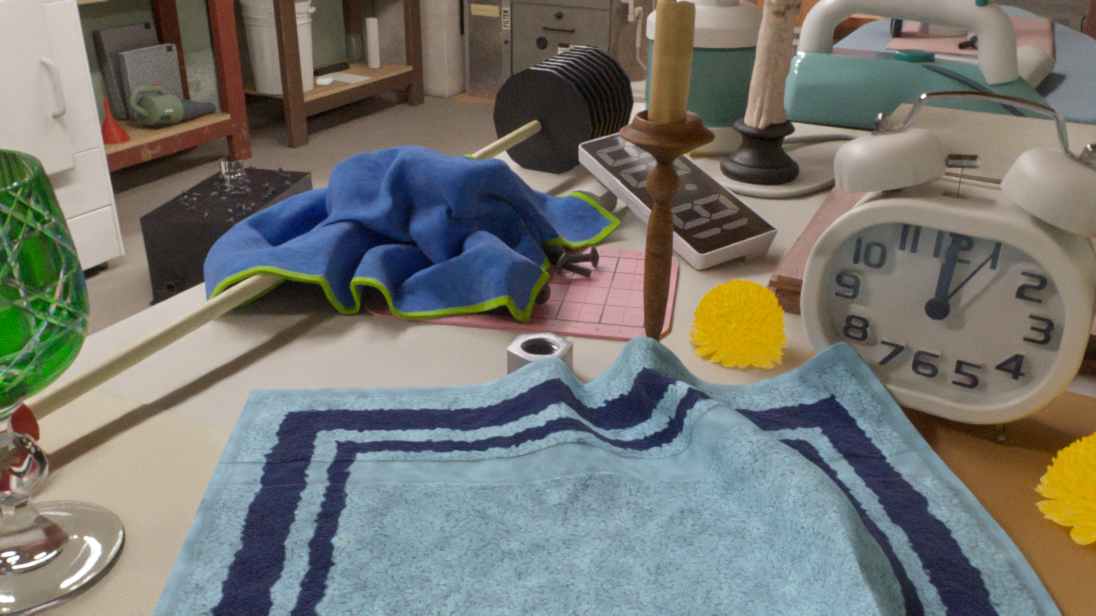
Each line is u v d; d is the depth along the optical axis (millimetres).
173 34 3819
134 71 3580
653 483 399
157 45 3690
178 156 3930
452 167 582
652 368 434
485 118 4578
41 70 2459
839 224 429
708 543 366
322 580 343
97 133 2688
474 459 415
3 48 2357
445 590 339
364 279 540
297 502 384
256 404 454
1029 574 350
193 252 2574
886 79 991
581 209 677
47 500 390
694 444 409
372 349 516
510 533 369
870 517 380
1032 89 966
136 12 3696
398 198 597
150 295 2687
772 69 764
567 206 680
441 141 4195
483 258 538
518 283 538
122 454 421
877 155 416
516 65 4780
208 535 365
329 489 393
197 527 369
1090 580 353
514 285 533
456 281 551
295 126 4031
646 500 387
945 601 338
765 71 765
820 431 438
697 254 612
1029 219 401
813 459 418
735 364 502
